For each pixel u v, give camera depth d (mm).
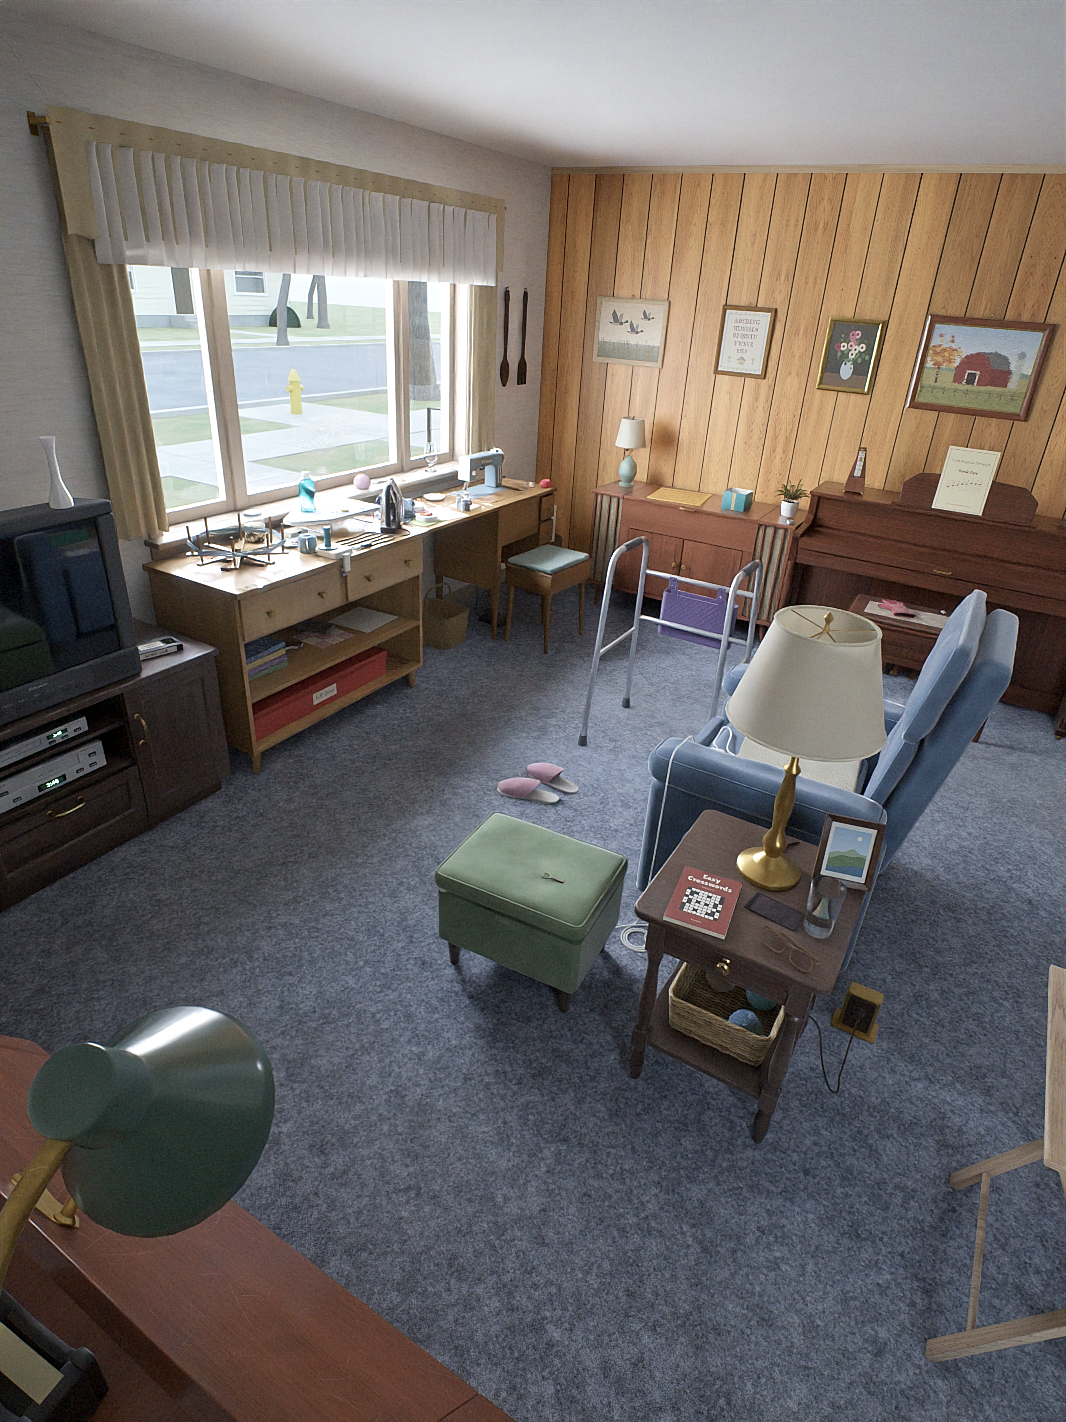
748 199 4139
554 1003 2245
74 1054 392
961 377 3952
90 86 2431
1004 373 3855
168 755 2760
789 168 3989
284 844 2803
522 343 4818
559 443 5229
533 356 4980
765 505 4616
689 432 4765
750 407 4531
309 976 2281
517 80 2703
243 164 2854
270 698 3224
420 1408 717
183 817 2907
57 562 2255
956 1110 2005
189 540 2969
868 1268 1660
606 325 4767
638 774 3341
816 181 3955
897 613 3797
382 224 3447
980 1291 1628
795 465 4526
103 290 2614
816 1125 1950
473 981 2299
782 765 2555
